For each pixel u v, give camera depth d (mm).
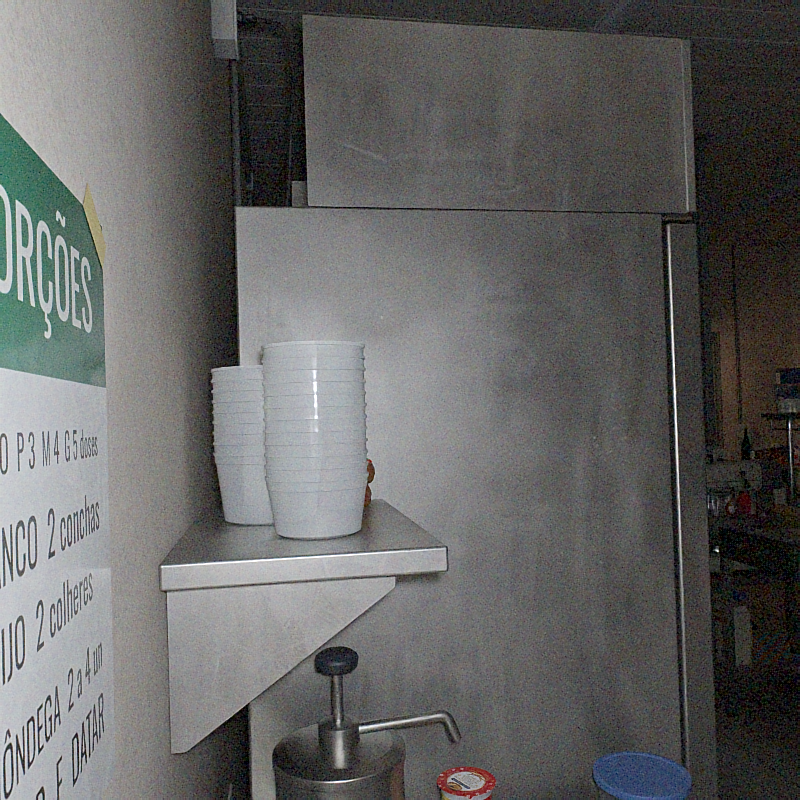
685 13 2725
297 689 971
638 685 1054
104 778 367
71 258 334
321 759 792
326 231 990
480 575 1017
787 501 6716
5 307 250
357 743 824
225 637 595
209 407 1029
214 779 947
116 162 447
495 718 1017
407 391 1005
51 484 295
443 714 849
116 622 412
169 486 628
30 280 276
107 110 426
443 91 1023
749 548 3052
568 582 1039
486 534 1020
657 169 1076
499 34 1038
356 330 995
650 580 1061
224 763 1109
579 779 1036
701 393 1083
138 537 483
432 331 1013
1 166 250
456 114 1025
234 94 1809
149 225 563
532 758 1025
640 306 1067
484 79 1033
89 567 350
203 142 1055
